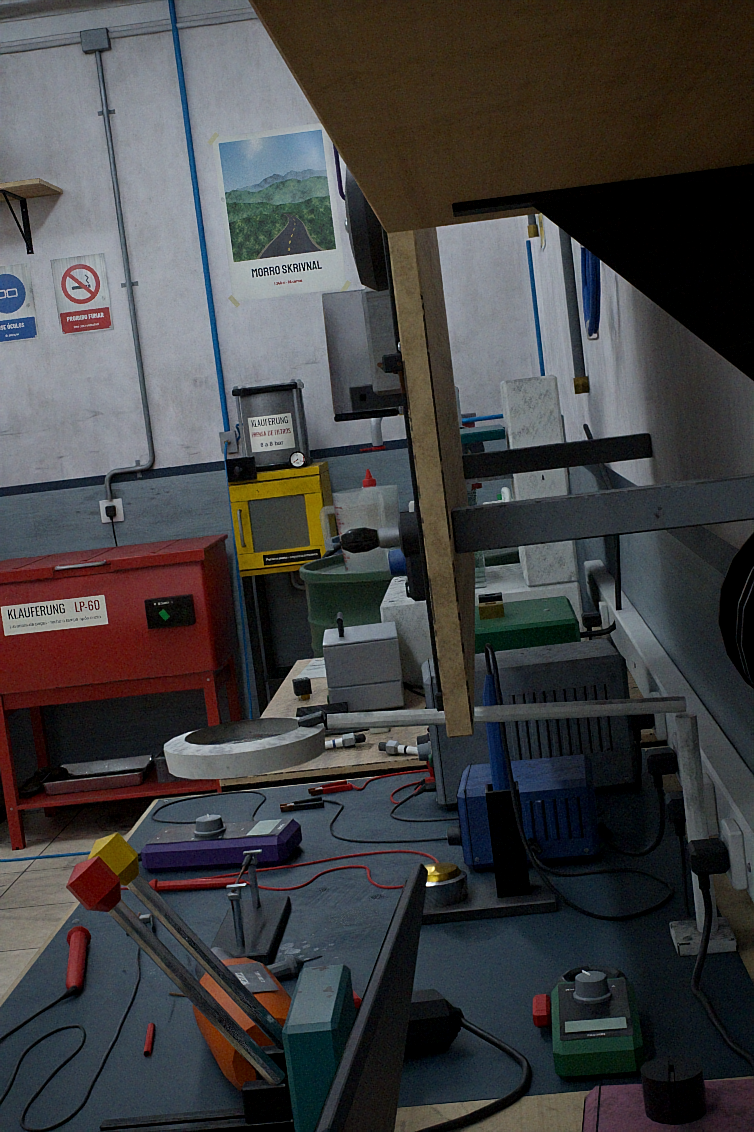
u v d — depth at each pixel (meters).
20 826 5.711
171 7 5.902
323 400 6.050
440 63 0.424
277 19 0.355
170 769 1.361
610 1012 1.217
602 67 0.458
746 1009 1.267
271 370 6.050
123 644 5.592
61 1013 1.443
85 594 5.582
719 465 1.456
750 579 0.642
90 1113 1.223
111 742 6.239
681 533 1.808
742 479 1.127
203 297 6.037
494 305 5.973
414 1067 1.235
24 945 4.629
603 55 0.440
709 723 1.671
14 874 5.400
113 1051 1.340
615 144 0.619
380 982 0.730
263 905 1.647
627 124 0.572
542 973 1.397
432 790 1.981
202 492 6.114
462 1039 1.277
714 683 1.668
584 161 0.658
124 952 1.589
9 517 6.171
